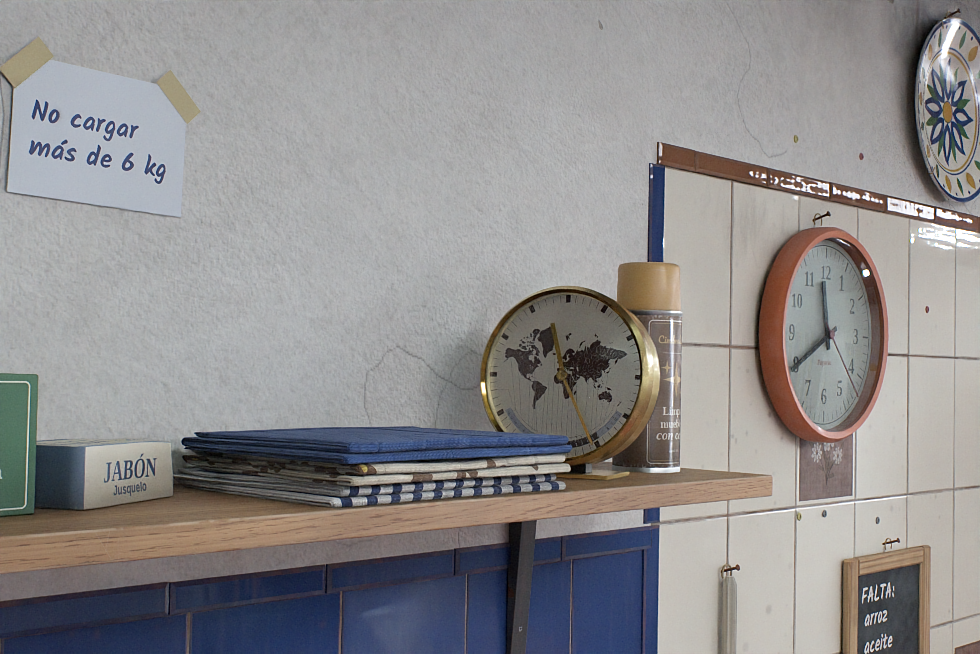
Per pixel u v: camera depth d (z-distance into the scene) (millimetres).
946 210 1959
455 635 1215
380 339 1151
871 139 1801
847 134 1753
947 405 1964
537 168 1303
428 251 1194
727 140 1546
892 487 1835
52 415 928
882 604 1793
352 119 1130
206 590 1014
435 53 1203
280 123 1075
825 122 1712
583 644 1348
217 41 1031
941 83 1946
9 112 907
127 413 971
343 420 1120
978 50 2002
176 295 1002
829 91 1720
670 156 1457
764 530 1597
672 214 1467
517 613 1260
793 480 1646
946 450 1960
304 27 1094
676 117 1473
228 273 1037
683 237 1482
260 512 811
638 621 1414
